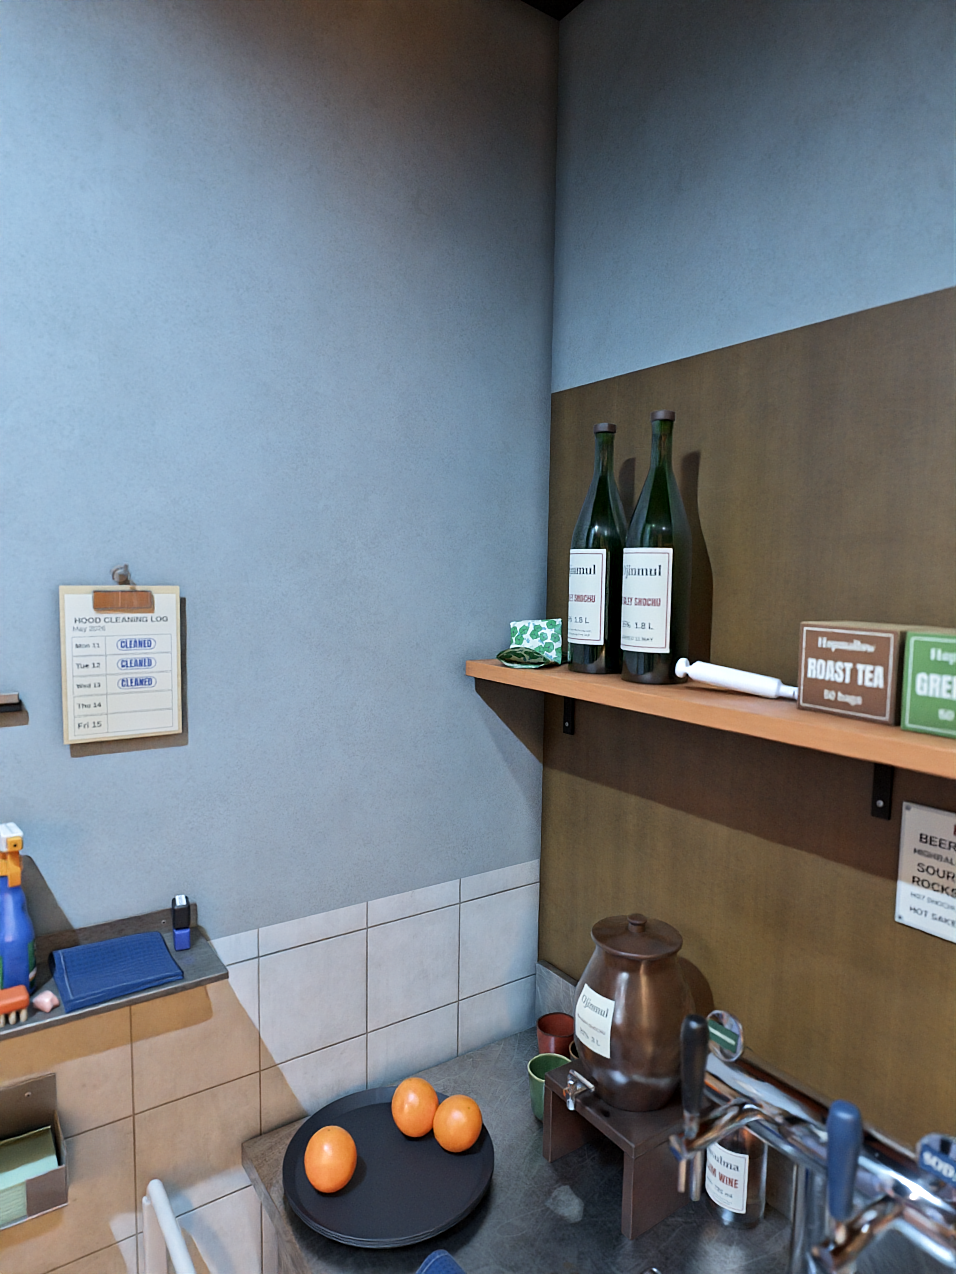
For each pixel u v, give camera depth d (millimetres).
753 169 1176
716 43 1221
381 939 1451
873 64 1023
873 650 910
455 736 1509
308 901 1362
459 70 1398
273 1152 1284
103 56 1082
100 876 1167
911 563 1008
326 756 1359
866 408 1049
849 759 1087
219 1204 1313
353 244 1312
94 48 1076
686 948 1339
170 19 1126
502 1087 1458
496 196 1463
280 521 1279
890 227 1013
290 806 1329
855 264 1053
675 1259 1095
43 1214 1052
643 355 1369
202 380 1193
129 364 1133
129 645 1149
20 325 1054
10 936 1017
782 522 1159
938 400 974
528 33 1474
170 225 1149
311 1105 1397
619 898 1467
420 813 1478
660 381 1340
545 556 1599
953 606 968
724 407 1235
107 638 1132
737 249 1204
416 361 1397
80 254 1087
